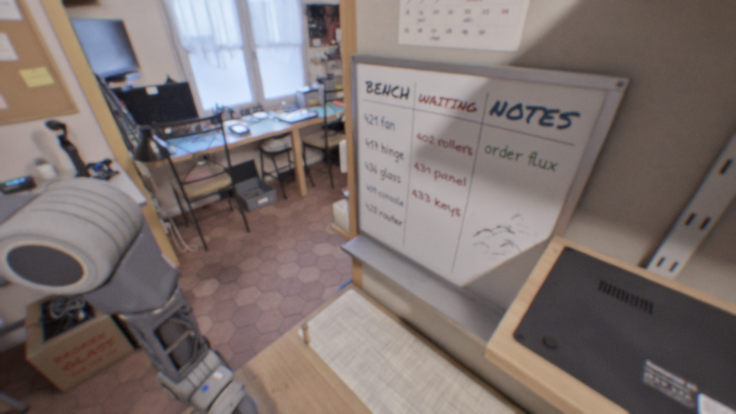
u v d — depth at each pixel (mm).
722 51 264
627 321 294
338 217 876
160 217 2591
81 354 1370
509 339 281
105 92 1608
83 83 1424
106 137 1561
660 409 226
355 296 882
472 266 555
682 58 283
